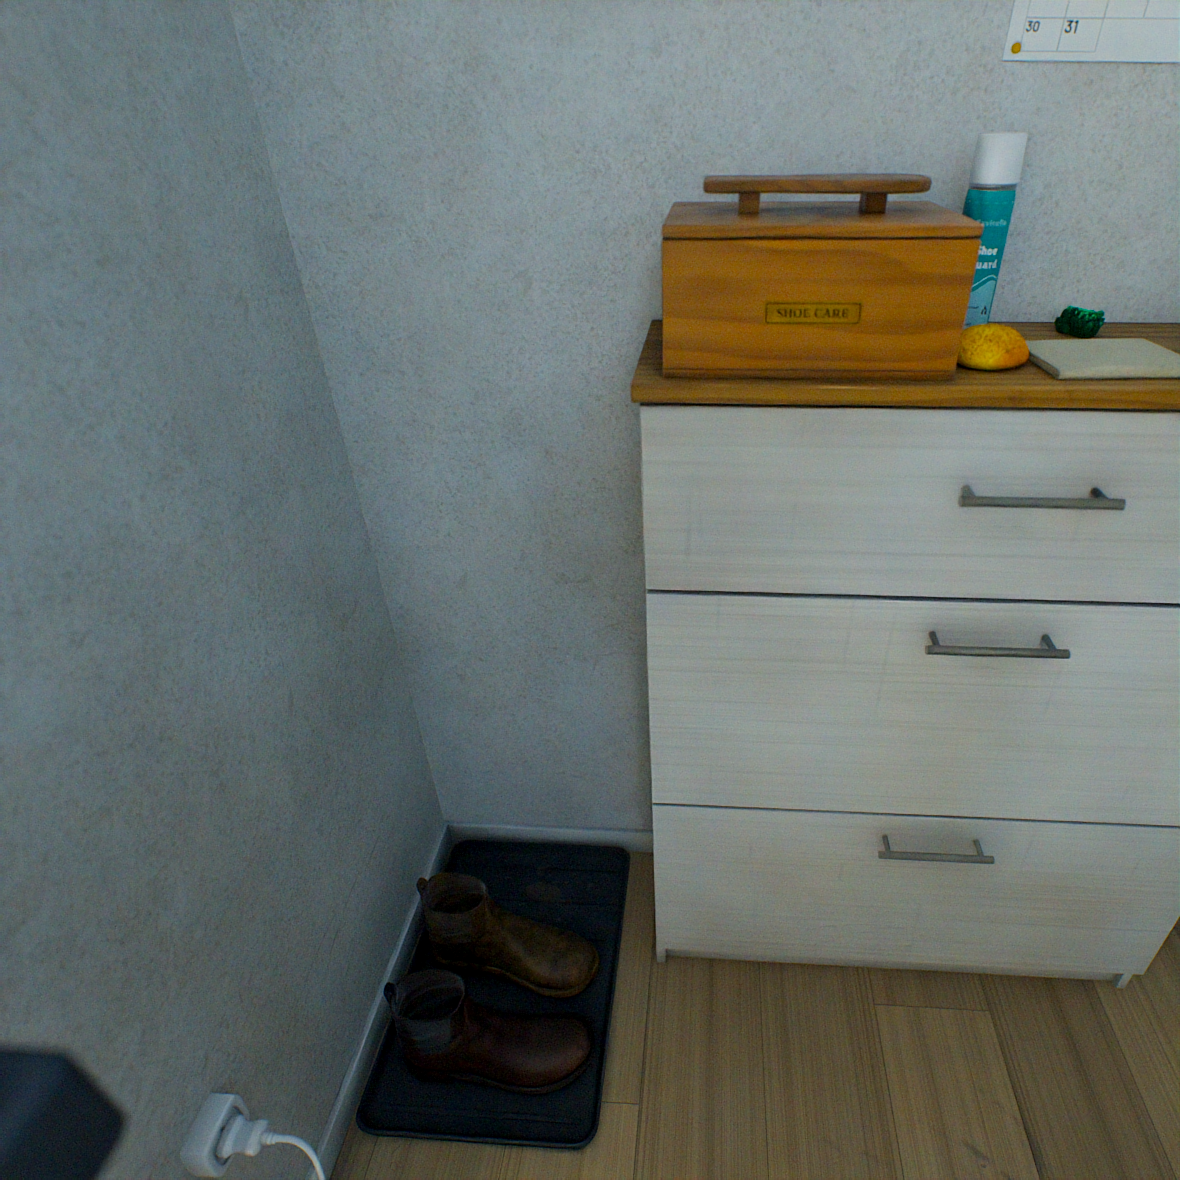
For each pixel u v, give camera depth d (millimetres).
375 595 1146
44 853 580
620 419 992
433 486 1065
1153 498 737
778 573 812
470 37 773
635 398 708
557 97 797
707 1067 1140
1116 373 694
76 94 592
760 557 803
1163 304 872
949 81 768
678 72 778
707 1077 1128
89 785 621
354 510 1071
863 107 785
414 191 856
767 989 1240
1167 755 922
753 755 968
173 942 725
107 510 633
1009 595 809
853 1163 1035
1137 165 798
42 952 581
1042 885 1075
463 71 790
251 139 814
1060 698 883
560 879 1415
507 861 1450
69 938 605
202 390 746
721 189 681
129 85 645
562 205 855
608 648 1208
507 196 853
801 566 806
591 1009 1210
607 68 780
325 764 1007
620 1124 1077
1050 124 783
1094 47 744
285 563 900
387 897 1217
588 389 972
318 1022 1006
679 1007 1217
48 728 581
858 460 735
